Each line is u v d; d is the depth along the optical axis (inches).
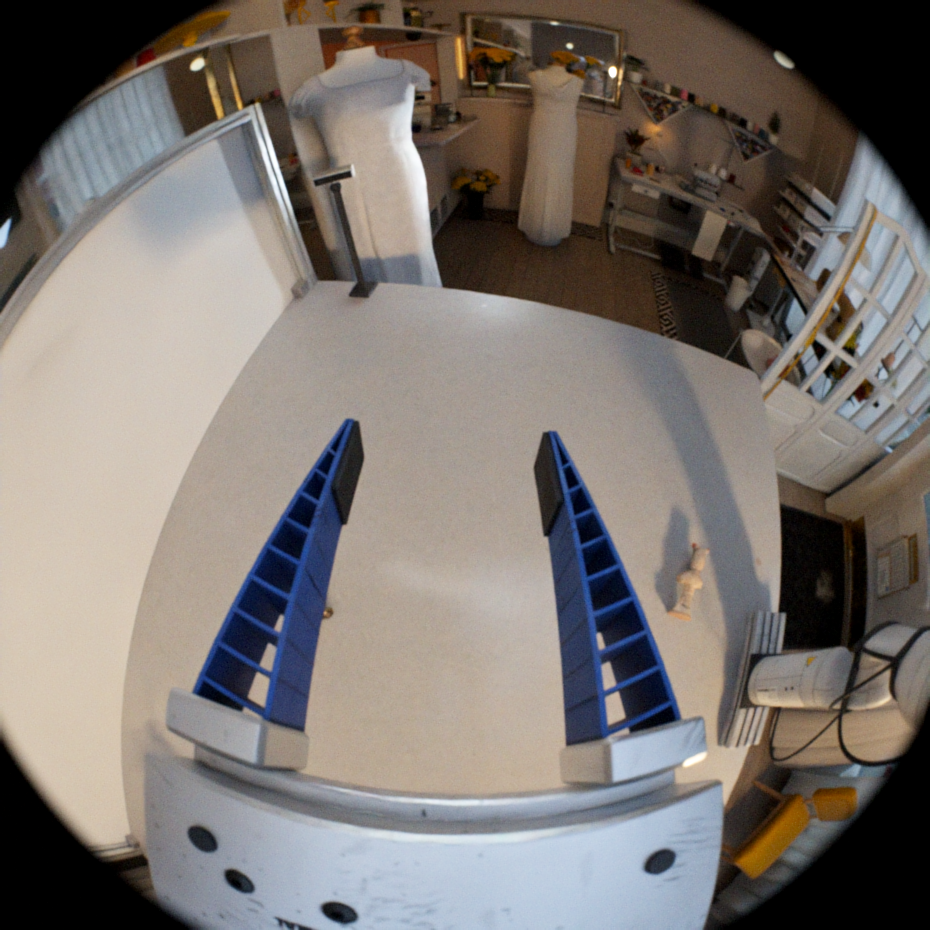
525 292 85.71
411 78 23.39
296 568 3.43
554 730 18.04
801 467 55.50
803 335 32.50
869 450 39.15
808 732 26.97
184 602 21.93
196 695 2.11
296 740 2.56
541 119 58.25
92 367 14.54
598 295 85.18
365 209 37.44
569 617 3.60
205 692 2.31
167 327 20.63
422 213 42.36
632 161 71.13
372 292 34.46
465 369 29.39
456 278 89.17
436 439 26.75
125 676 18.53
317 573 3.71
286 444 27.28
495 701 19.15
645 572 21.89
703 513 23.26
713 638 19.34
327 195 44.03
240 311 28.40
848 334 26.43
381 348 30.91
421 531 23.94
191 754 16.33
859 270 34.46
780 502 58.80
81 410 14.43
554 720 18.33
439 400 28.19
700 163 66.14
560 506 4.27
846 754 3.21
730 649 18.76
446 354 30.18
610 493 24.39
